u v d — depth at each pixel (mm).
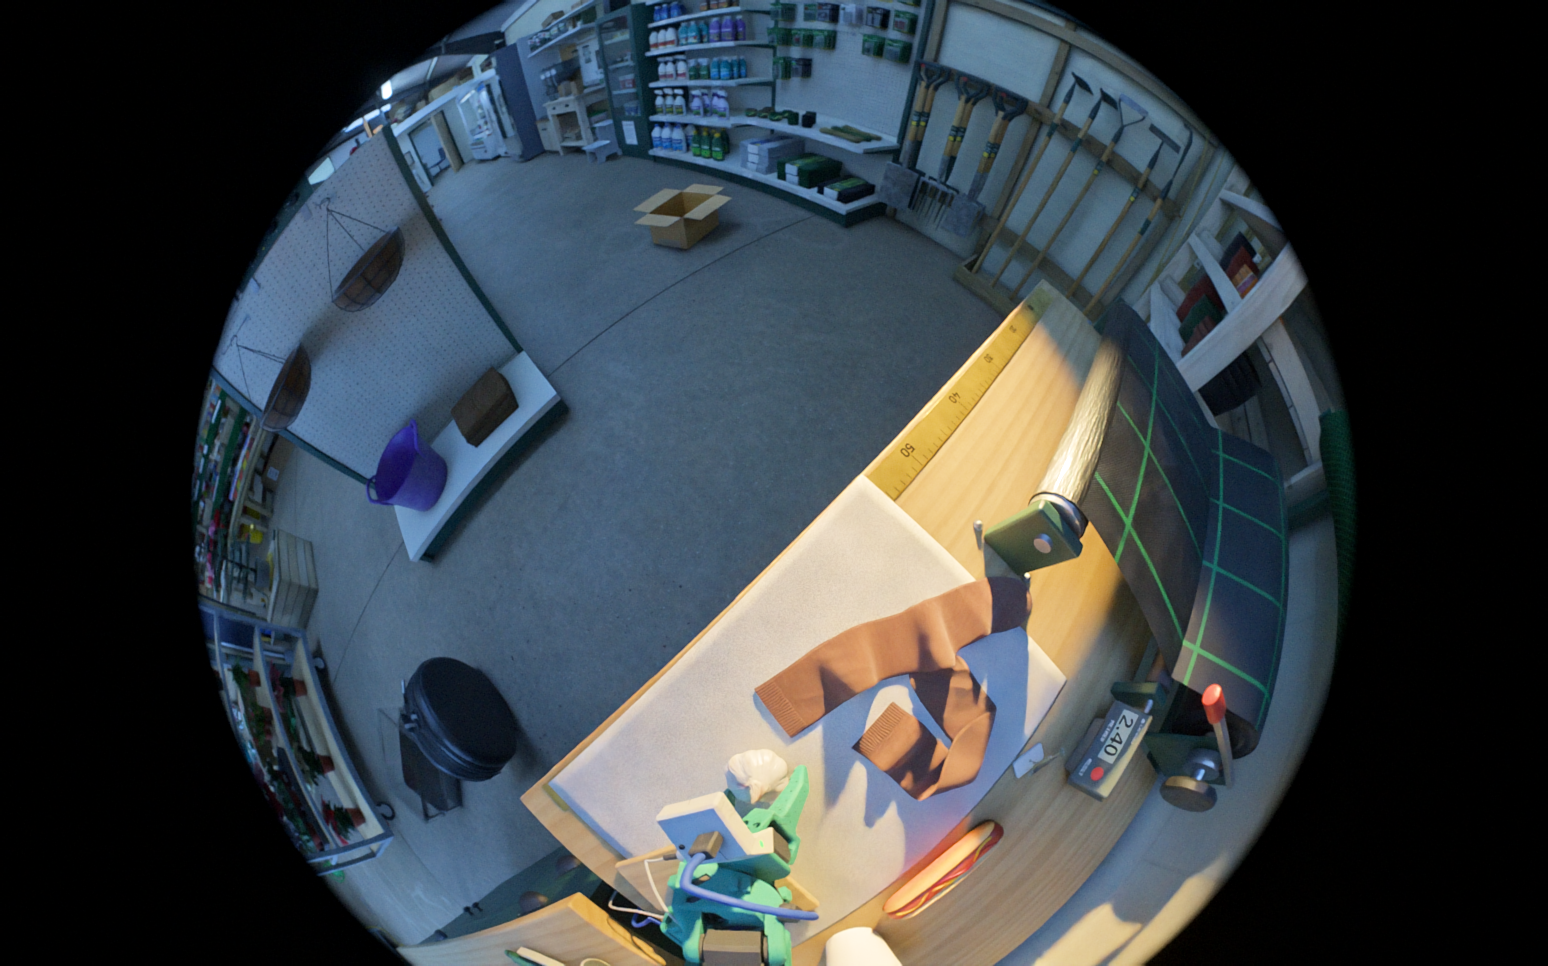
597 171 2101
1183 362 347
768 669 305
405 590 1097
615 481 1260
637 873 227
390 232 379
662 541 1206
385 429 870
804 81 1134
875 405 1369
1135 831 223
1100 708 287
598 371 1393
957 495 355
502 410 1112
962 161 1159
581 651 1094
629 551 1194
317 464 1262
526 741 981
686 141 1818
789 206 1794
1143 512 249
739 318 1478
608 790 264
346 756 632
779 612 319
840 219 1692
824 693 297
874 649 307
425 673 723
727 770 255
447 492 1076
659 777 272
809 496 1261
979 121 864
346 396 619
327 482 1224
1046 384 406
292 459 1276
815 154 1603
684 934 102
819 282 1563
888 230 1751
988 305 1595
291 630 667
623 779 269
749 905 87
